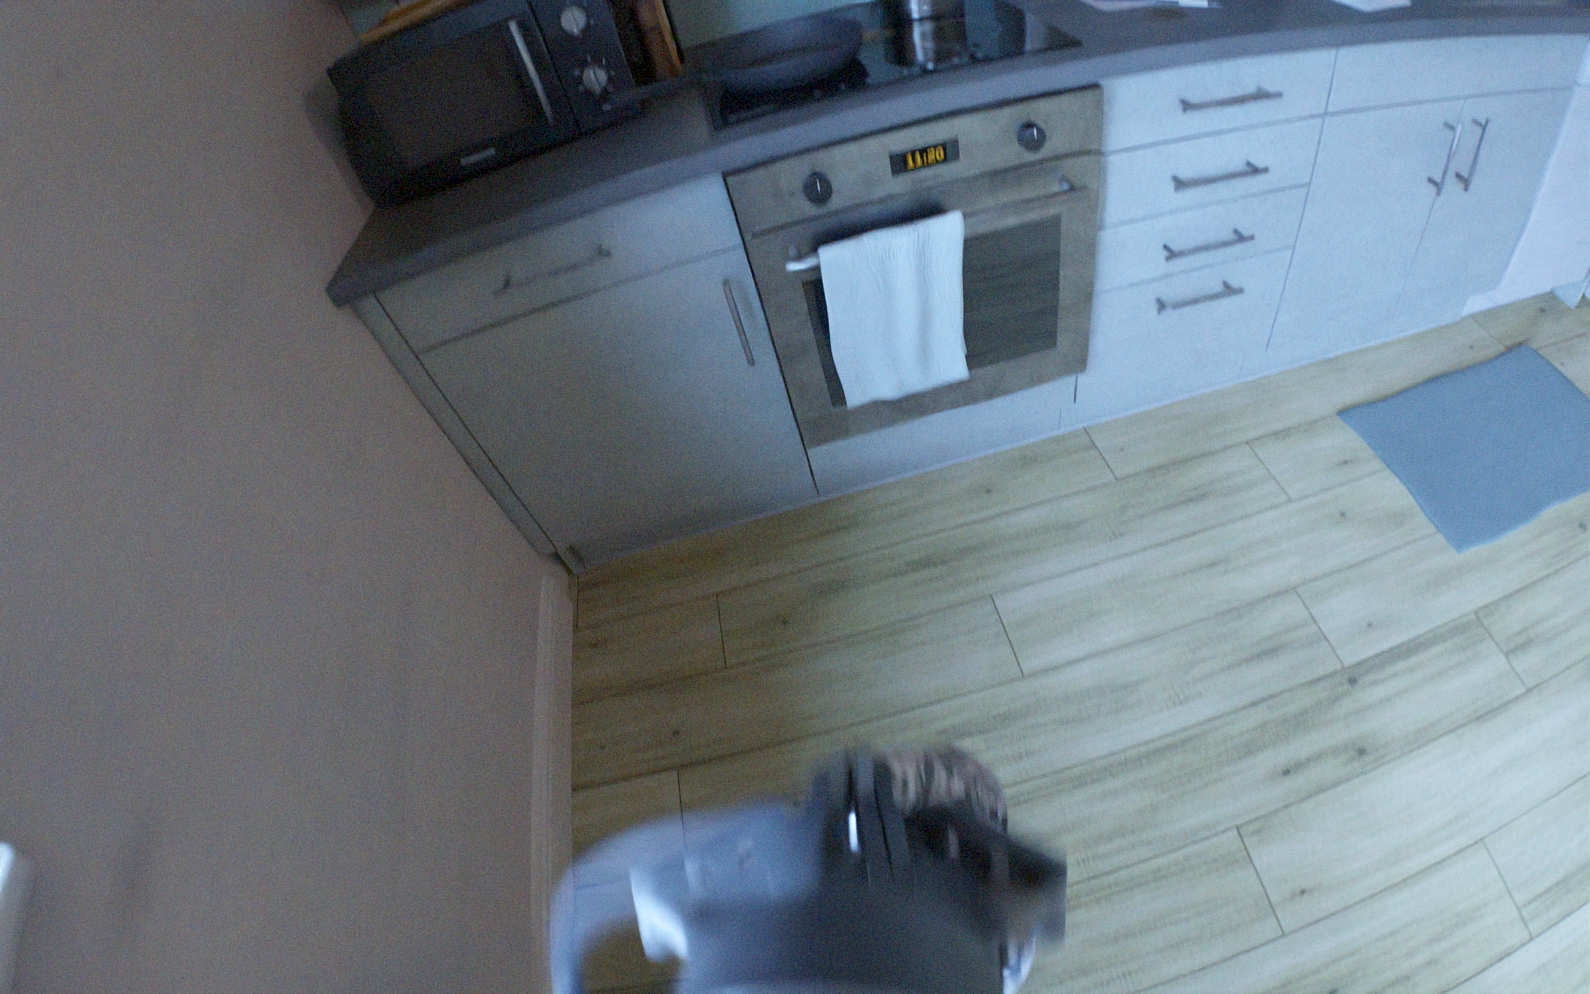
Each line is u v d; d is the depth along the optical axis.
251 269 0.836
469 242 1.002
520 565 1.486
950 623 1.440
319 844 0.710
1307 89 1.055
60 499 0.499
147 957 0.448
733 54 1.176
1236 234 1.253
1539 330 1.554
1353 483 1.420
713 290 1.189
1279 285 1.380
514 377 1.239
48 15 0.499
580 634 1.615
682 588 1.640
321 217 1.025
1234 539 1.409
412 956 0.788
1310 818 1.038
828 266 1.072
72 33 0.536
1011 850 0.191
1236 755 1.140
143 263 0.644
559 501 1.481
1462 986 0.796
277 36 0.948
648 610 1.620
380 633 0.954
